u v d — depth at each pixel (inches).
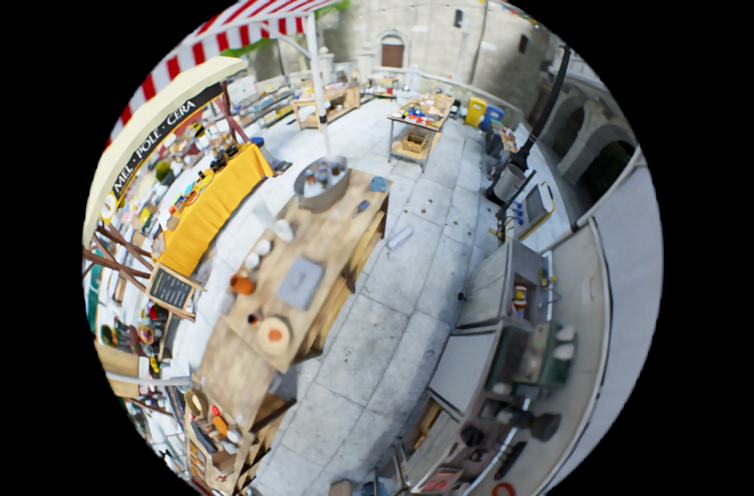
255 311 35.36
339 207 47.31
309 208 46.53
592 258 20.36
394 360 61.88
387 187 50.65
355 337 65.52
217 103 47.51
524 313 40.67
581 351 15.57
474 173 107.88
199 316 64.02
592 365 10.33
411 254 80.21
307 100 98.70
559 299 28.73
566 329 17.51
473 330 48.81
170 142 116.27
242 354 30.89
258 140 88.84
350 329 66.78
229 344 31.47
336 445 44.98
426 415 46.30
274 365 30.65
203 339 59.24
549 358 17.56
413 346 64.07
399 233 81.85
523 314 40.94
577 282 24.75
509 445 16.24
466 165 111.42
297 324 34.75
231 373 28.42
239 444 18.95
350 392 56.26
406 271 76.88
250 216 89.85
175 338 55.65
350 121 137.91
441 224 87.39
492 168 105.13
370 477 36.39
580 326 19.10
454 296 72.22
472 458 19.58
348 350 63.35
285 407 44.10
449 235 84.82
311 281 35.10
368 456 42.73
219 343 31.18
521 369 26.62
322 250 41.92
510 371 29.05
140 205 75.06
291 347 32.63
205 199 63.24
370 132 126.73
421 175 102.98
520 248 43.99
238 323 33.82
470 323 53.10
